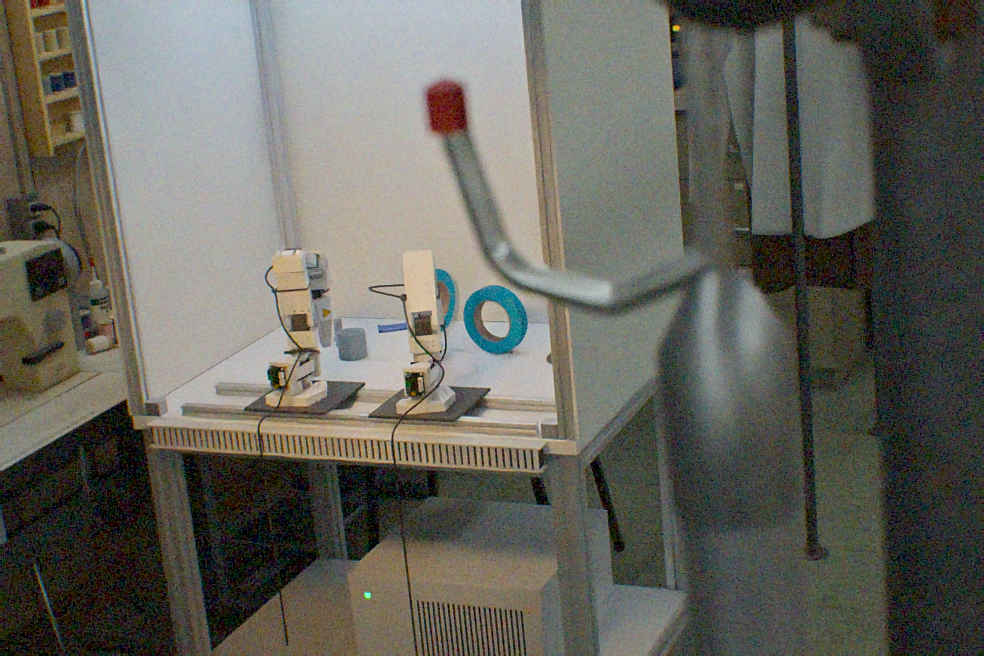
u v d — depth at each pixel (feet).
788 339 0.972
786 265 14.719
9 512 12.562
